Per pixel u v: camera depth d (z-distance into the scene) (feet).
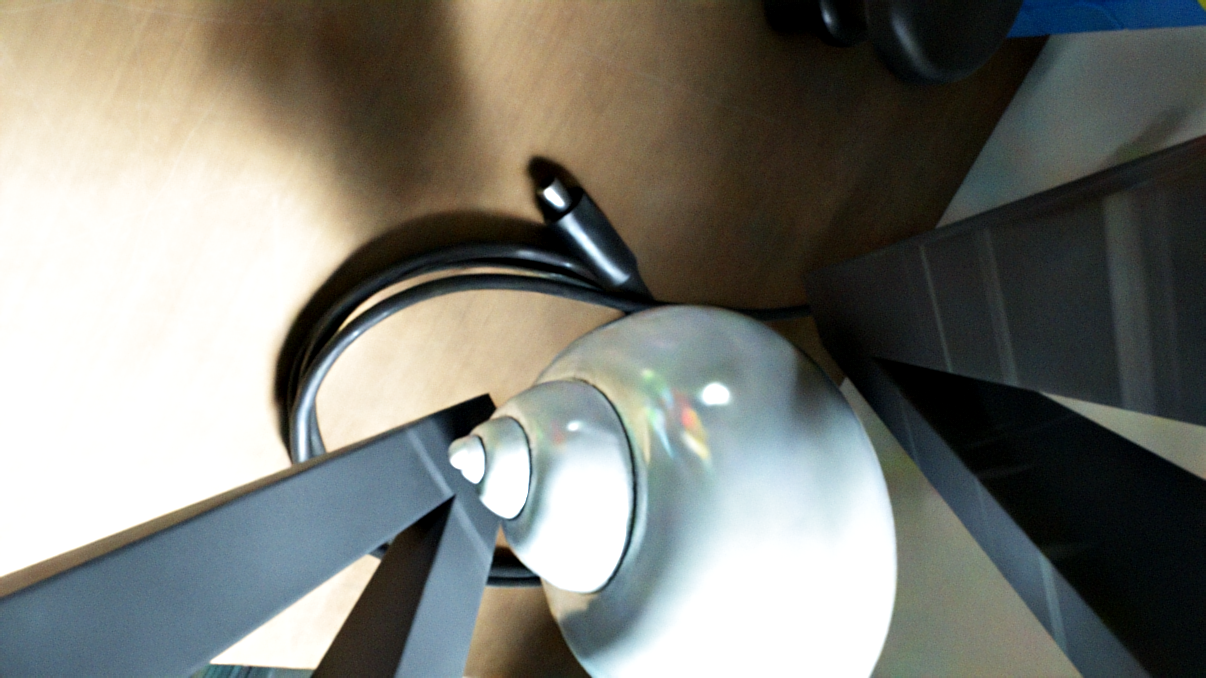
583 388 0.222
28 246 0.338
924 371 0.193
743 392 0.205
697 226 0.548
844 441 0.205
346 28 0.373
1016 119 0.833
